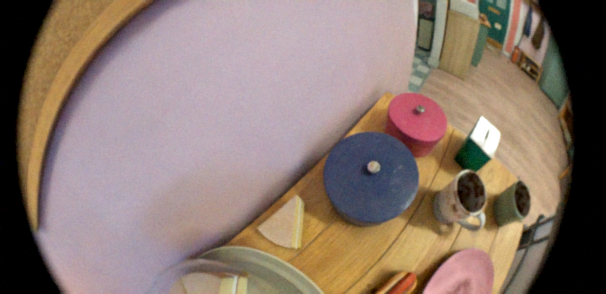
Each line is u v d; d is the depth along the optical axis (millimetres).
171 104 146
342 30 248
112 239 129
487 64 1242
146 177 157
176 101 149
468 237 168
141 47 94
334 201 241
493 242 122
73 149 65
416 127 280
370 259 229
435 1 1472
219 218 295
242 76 189
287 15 176
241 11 141
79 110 63
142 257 189
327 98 322
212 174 233
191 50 132
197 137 188
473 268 116
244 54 174
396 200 210
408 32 432
